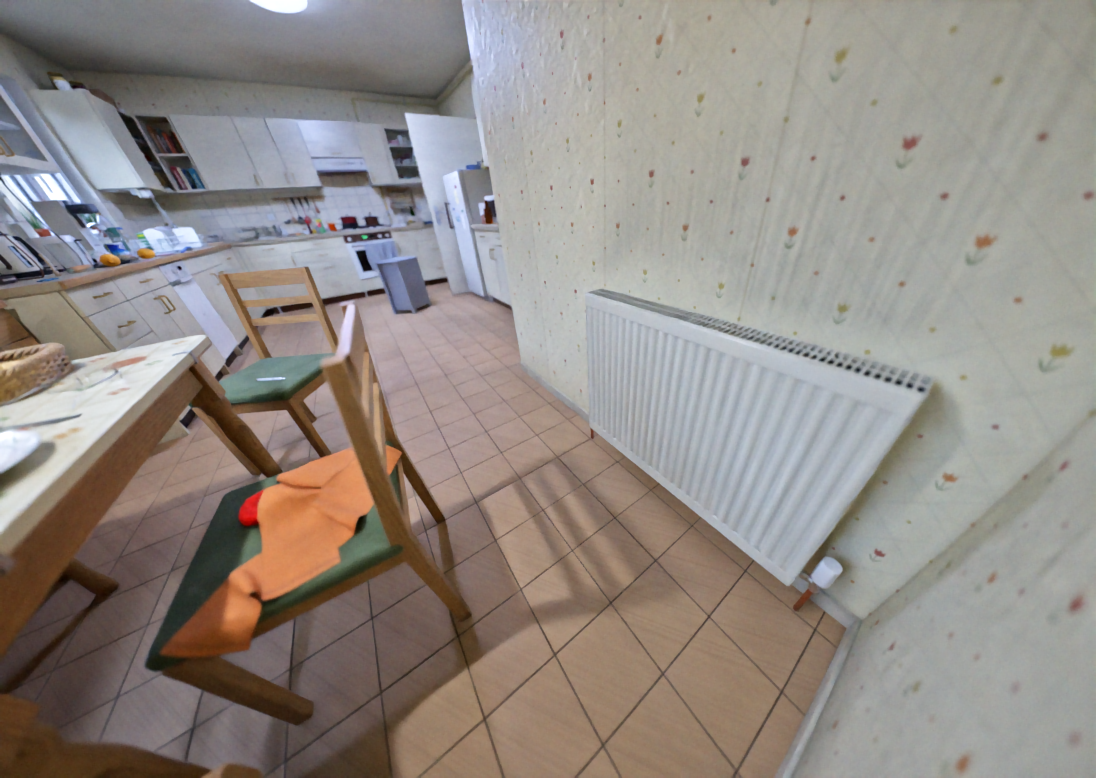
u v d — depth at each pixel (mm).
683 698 686
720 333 680
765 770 582
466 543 1051
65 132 2245
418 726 665
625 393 1056
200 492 1298
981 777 228
